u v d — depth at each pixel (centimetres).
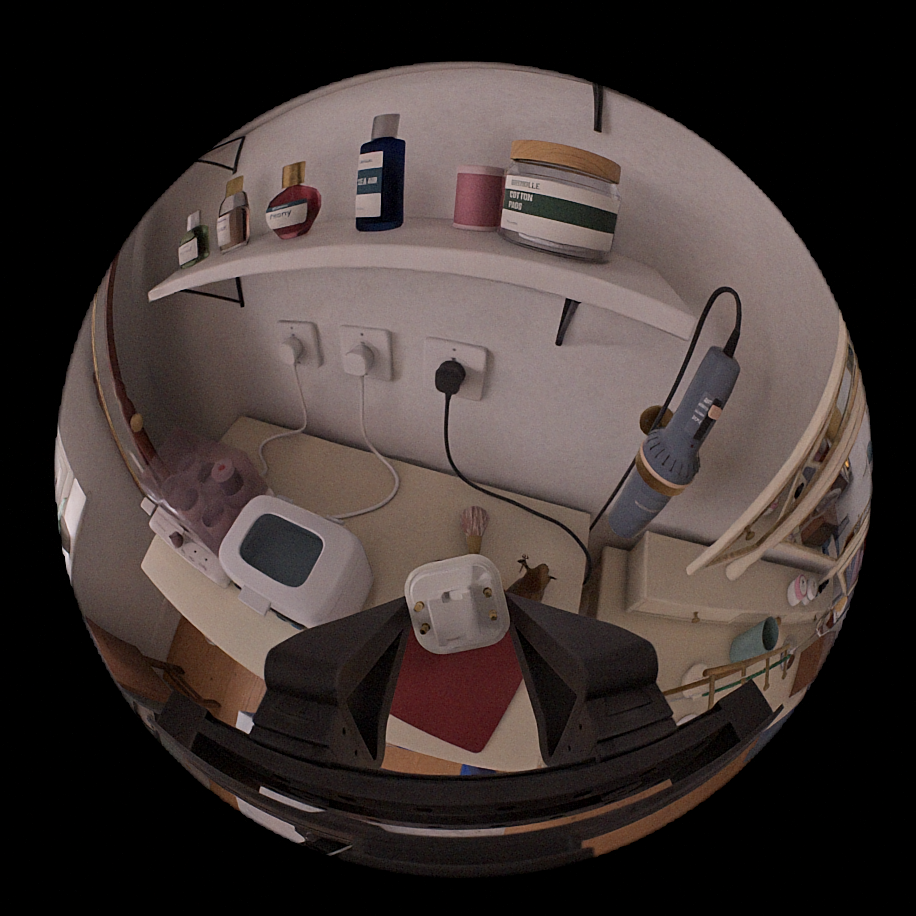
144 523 76.4
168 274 38.6
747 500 42.6
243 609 38.3
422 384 47.5
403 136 20.8
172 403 76.4
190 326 49.7
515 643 11.7
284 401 59.0
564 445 48.1
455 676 36.5
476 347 40.0
